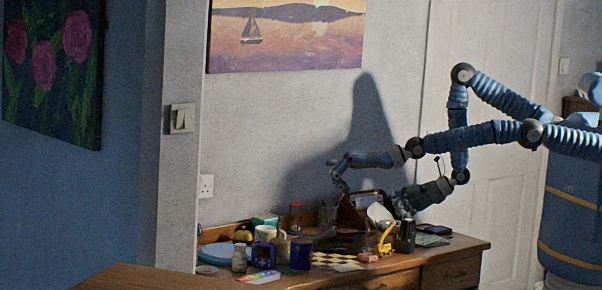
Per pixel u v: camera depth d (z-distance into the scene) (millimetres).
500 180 5422
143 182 3056
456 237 4457
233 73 4081
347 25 4423
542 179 5639
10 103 3552
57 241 3432
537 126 3752
